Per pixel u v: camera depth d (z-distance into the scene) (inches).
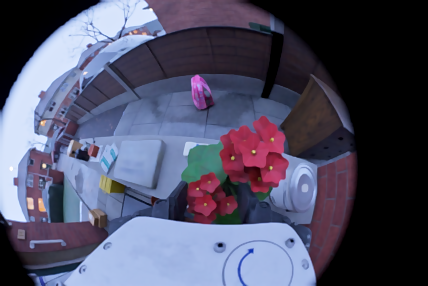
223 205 4.03
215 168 5.12
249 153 2.11
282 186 8.25
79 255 24.70
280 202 8.61
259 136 2.00
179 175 18.09
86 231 41.10
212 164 5.28
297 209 5.54
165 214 2.64
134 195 49.05
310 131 12.01
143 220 2.08
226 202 4.03
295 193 6.18
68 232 29.88
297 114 16.42
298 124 17.51
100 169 27.34
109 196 56.04
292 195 6.27
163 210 2.83
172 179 18.39
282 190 8.13
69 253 19.70
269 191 5.10
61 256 14.64
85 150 33.44
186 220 36.78
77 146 34.79
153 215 2.63
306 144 15.17
